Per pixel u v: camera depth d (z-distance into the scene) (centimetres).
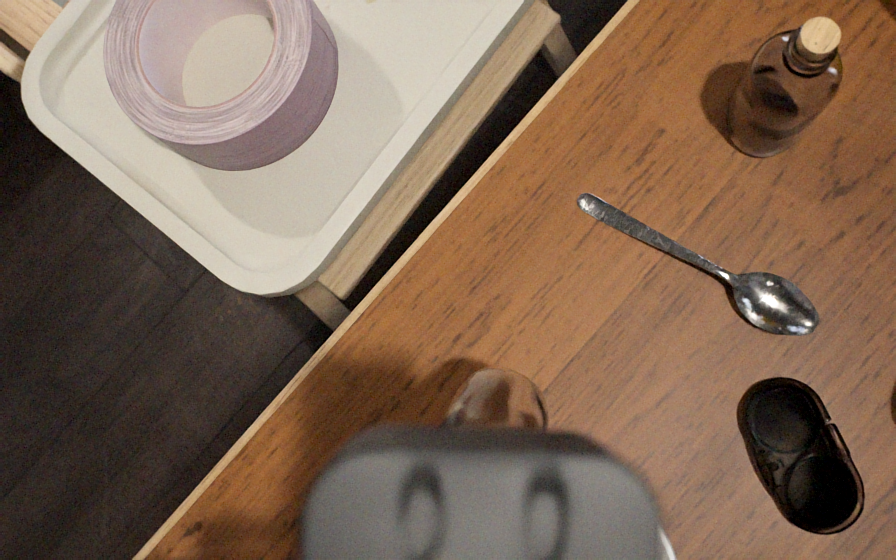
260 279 44.0
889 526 38.0
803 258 40.3
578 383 41.0
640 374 40.6
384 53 46.2
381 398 42.3
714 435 39.7
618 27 43.3
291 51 41.7
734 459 39.4
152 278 125.4
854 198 40.3
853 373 39.2
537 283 42.0
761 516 38.9
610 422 40.5
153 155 47.4
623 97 42.8
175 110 42.2
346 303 120.3
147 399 122.7
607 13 120.9
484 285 42.4
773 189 41.0
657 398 40.3
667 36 42.9
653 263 41.3
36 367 126.1
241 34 47.6
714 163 41.6
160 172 47.1
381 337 42.8
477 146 120.9
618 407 40.5
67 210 129.2
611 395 40.7
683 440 39.9
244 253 45.7
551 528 10.4
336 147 45.8
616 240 41.7
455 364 42.0
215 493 42.9
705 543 39.0
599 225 42.0
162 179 47.0
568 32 121.3
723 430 39.7
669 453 39.9
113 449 122.4
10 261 129.4
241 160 44.6
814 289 40.0
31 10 51.1
